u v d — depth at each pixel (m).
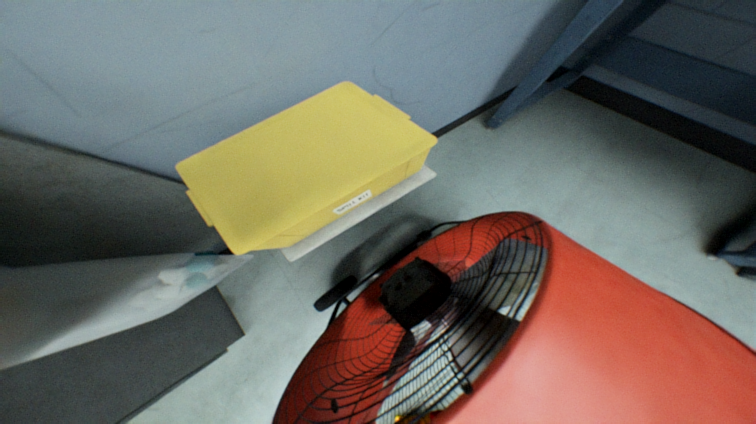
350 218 0.391
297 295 0.802
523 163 0.931
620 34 0.783
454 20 0.410
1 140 0.199
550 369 0.104
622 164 0.888
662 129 0.919
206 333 0.664
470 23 0.443
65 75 0.200
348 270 0.821
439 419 0.096
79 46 0.190
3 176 0.223
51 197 0.268
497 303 0.319
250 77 0.295
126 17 0.190
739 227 0.756
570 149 0.937
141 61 0.220
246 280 0.842
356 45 0.342
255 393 0.695
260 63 0.286
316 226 0.349
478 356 0.236
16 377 0.363
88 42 0.191
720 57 0.684
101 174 0.277
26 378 0.369
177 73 0.246
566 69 1.001
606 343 0.115
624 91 0.915
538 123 1.005
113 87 0.226
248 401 0.688
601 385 0.102
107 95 0.229
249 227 0.267
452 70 0.565
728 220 0.768
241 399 0.692
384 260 0.823
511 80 0.885
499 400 0.097
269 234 0.259
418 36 0.396
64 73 0.199
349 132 0.312
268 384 0.701
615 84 0.919
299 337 0.747
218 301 0.792
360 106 0.330
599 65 0.891
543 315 0.116
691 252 0.739
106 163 0.271
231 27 0.236
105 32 0.191
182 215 0.444
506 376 0.099
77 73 0.203
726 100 0.726
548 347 0.109
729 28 0.635
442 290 0.259
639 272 0.730
